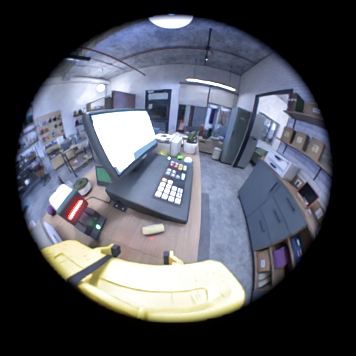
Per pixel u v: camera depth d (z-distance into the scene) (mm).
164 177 347
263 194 783
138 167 347
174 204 264
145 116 341
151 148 384
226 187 1658
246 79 1205
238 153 2137
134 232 206
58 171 1316
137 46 636
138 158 294
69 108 1288
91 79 1304
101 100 2556
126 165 238
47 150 865
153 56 1210
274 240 336
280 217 406
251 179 1117
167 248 180
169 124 3230
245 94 1514
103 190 311
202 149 2936
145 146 339
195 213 284
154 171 361
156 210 232
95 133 142
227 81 1739
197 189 384
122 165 223
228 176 1992
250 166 2662
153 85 2350
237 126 1803
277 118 1720
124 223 222
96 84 1789
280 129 1891
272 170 687
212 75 1752
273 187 637
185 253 170
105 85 2249
